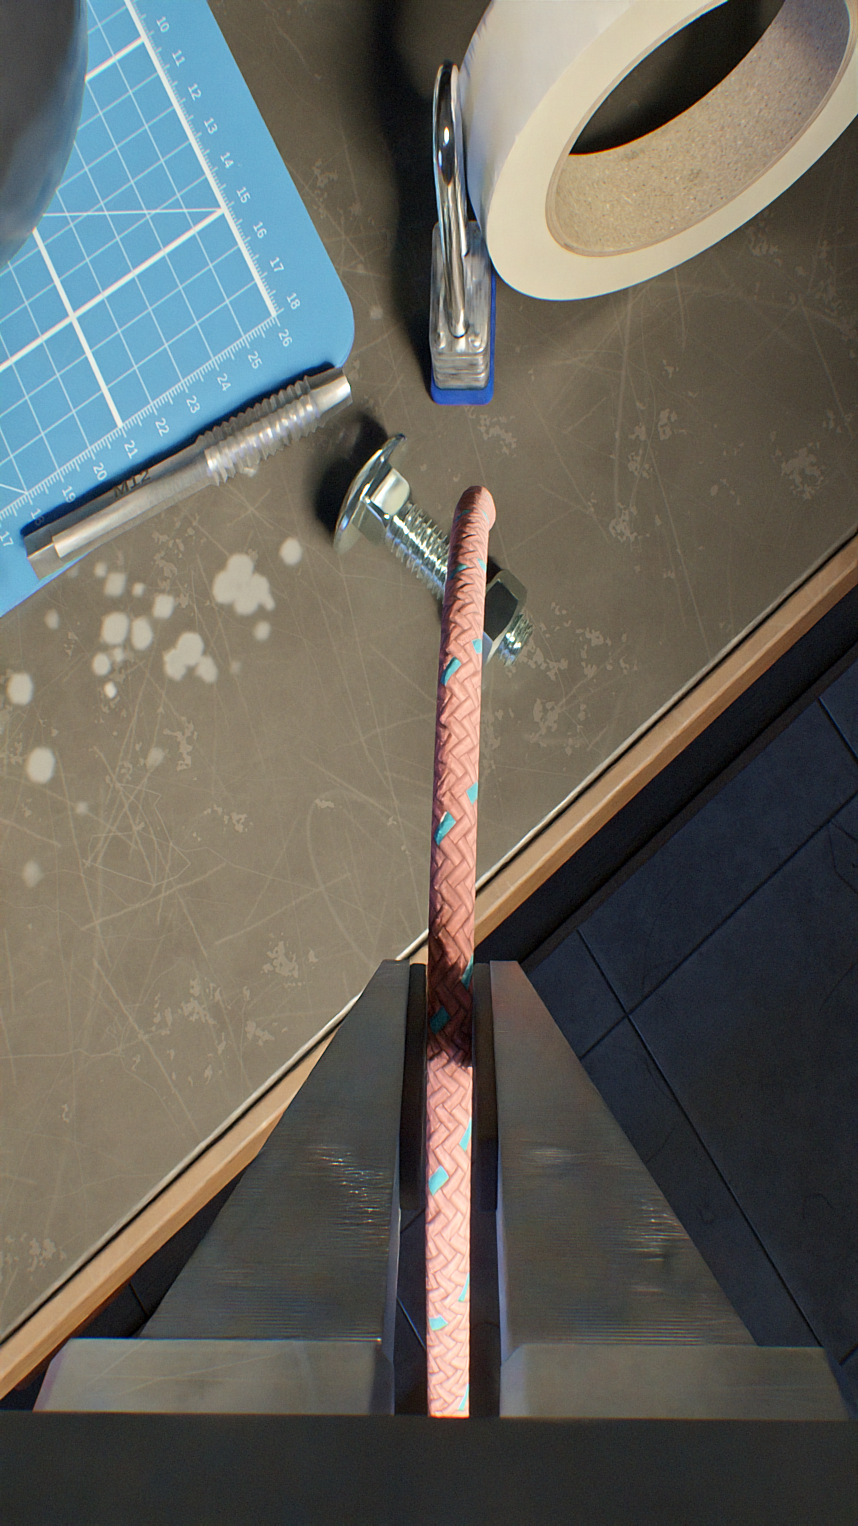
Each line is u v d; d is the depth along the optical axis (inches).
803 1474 2.76
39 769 14.17
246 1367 3.54
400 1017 5.60
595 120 15.04
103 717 14.25
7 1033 13.80
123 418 14.61
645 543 14.30
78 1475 2.74
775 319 14.61
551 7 10.96
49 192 13.91
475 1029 5.63
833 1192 45.82
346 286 14.87
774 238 14.75
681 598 14.20
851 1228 45.63
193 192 14.97
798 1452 2.81
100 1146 13.59
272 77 15.28
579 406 14.56
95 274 14.87
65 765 14.19
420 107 15.15
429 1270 6.04
